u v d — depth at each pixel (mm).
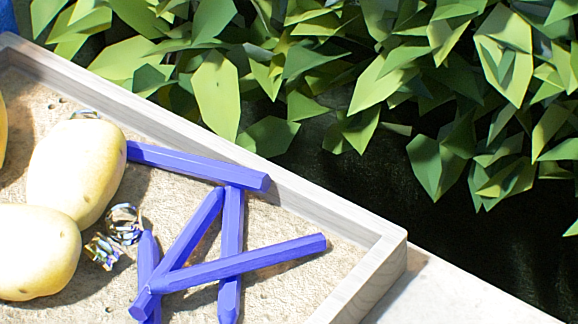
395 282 1047
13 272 994
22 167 1107
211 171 1070
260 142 1409
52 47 1867
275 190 1070
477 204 1362
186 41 1321
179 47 1307
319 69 1395
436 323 1023
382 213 1663
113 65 1390
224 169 1066
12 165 1109
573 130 1355
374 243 1039
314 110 1325
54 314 1018
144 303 990
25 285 998
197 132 1096
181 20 1543
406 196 1621
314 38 1299
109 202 1083
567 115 1262
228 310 1001
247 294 1024
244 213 1072
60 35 1390
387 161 1606
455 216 1591
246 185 1058
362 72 1338
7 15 1172
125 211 1063
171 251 1023
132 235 1051
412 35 1263
